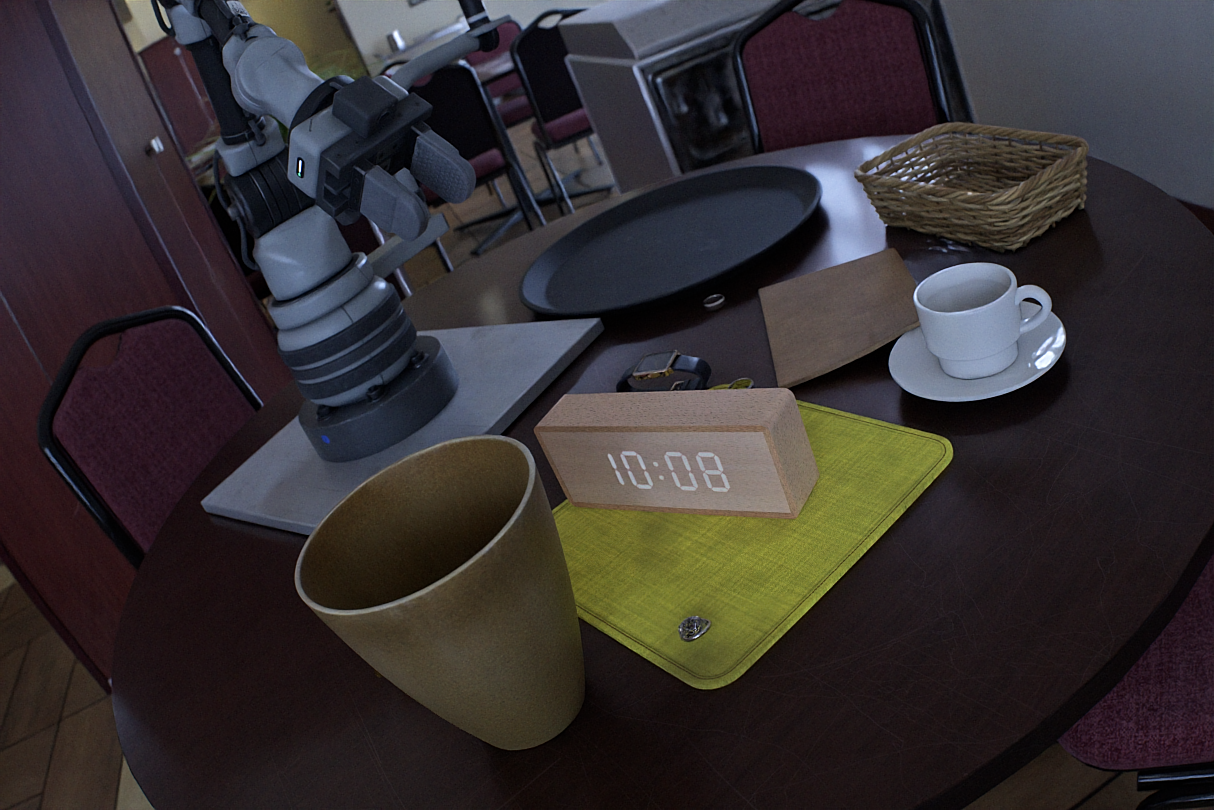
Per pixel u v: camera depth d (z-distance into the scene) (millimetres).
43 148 1701
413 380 936
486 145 3629
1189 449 528
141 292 1896
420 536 576
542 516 485
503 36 4938
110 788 1837
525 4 8721
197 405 1467
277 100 626
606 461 689
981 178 988
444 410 960
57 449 1259
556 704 521
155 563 959
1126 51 2068
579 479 718
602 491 713
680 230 1203
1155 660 706
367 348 913
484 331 1112
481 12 1088
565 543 705
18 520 1962
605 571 658
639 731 521
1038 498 555
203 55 755
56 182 1739
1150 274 714
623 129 2082
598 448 685
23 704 2312
